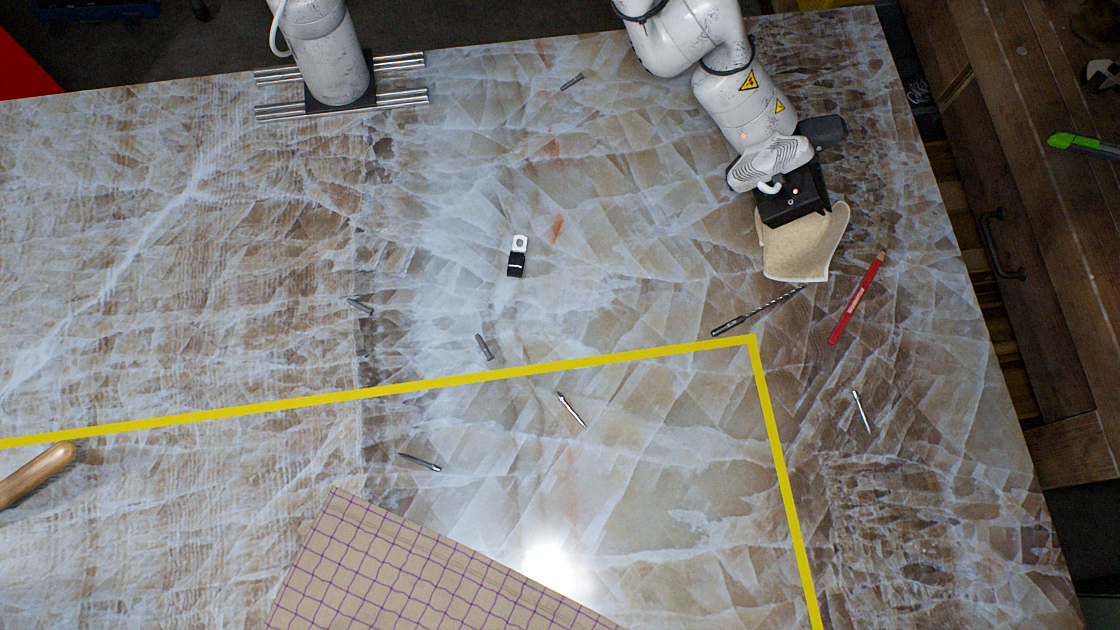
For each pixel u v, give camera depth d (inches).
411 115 43.23
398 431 37.35
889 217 41.86
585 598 35.04
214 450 36.81
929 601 35.33
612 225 41.27
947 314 40.07
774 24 45.95
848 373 38.87
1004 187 42.97
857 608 35.17
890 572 35.72
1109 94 40.27
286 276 39.85
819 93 44.40
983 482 37.21
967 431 38.03
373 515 35.93
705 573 35.52
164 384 37.81
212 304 39.25
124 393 37.61
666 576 35.44
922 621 35.04
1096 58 41.02
